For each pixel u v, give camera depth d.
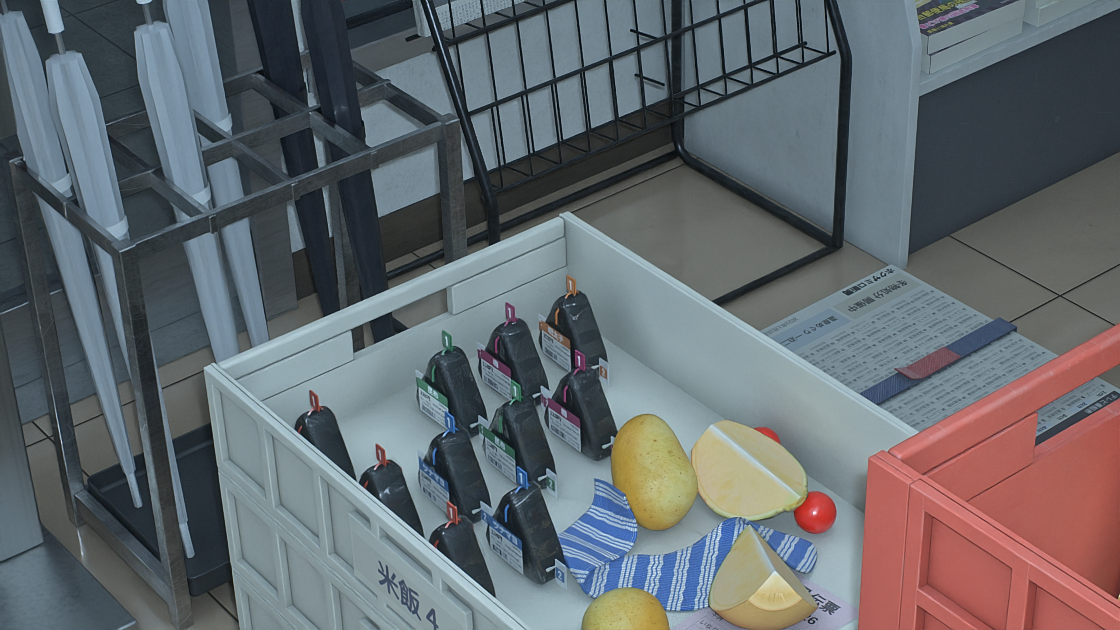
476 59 3.110
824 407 1.917
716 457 1.921
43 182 2.380
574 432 1.988
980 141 3.136
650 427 1.905
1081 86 3.232
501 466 1.968
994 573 1.223
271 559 2.004
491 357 2.058
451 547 1.801
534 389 2.051
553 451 2.011
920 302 2.969
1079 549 1.434
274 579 2.016
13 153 2.426
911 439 1.274
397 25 3.007
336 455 1.943
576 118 3.281
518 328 2.045
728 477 1.913
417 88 3.065
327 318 2.005
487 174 2.686
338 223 2.748
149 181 2.397
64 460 2.634
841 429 1.909
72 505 2.671
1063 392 1.340
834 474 1.941
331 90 2.458
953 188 3.143
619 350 2.140
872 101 3.024
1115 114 3.317
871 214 3.112
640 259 2.072
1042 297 3.047
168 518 2.446
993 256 3.136
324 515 1.857
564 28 3.189
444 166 2.490
